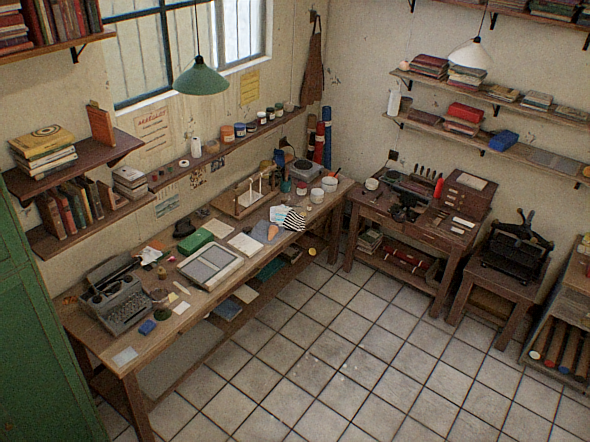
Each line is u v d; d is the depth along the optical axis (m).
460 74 3.057
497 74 3.120
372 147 4.035
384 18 3.414
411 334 3.630
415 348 3.523
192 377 3.228
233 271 2.798
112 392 2.880
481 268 3.375
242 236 3.047
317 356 3.423
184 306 2.571
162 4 2.457
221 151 3.002
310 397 3.151
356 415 3.060
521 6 2.673
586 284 2.872
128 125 2.526
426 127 3.345
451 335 3.640
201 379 3.219
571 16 2.572
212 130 3.111
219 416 3.007
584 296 2.866
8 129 2.000
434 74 3.155
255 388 3.185
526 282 3.239
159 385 2.896
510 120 3.213
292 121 3.892
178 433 2.900
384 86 3.683
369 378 3.293
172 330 2.436
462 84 3.082
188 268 2.746
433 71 3.149
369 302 3.882
